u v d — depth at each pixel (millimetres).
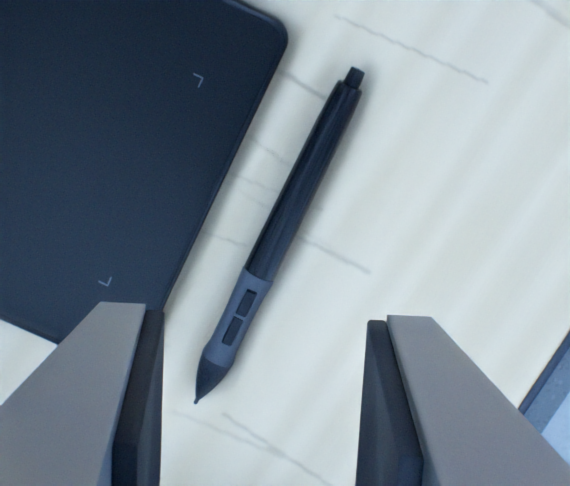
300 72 365
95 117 358
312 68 364
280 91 366
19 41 352
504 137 372
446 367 118
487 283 383
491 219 378
